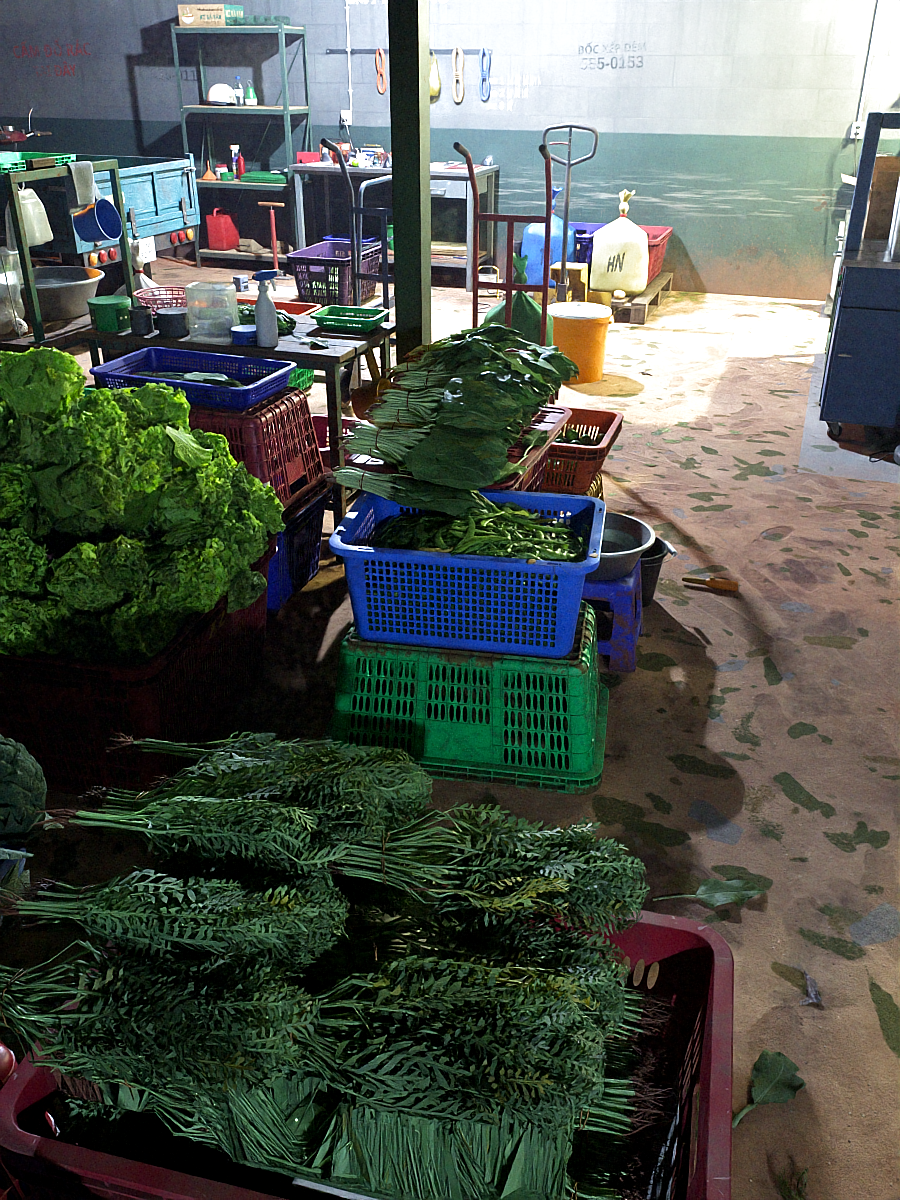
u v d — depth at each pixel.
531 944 1.036
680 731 2.738
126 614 2.175
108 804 1.165
